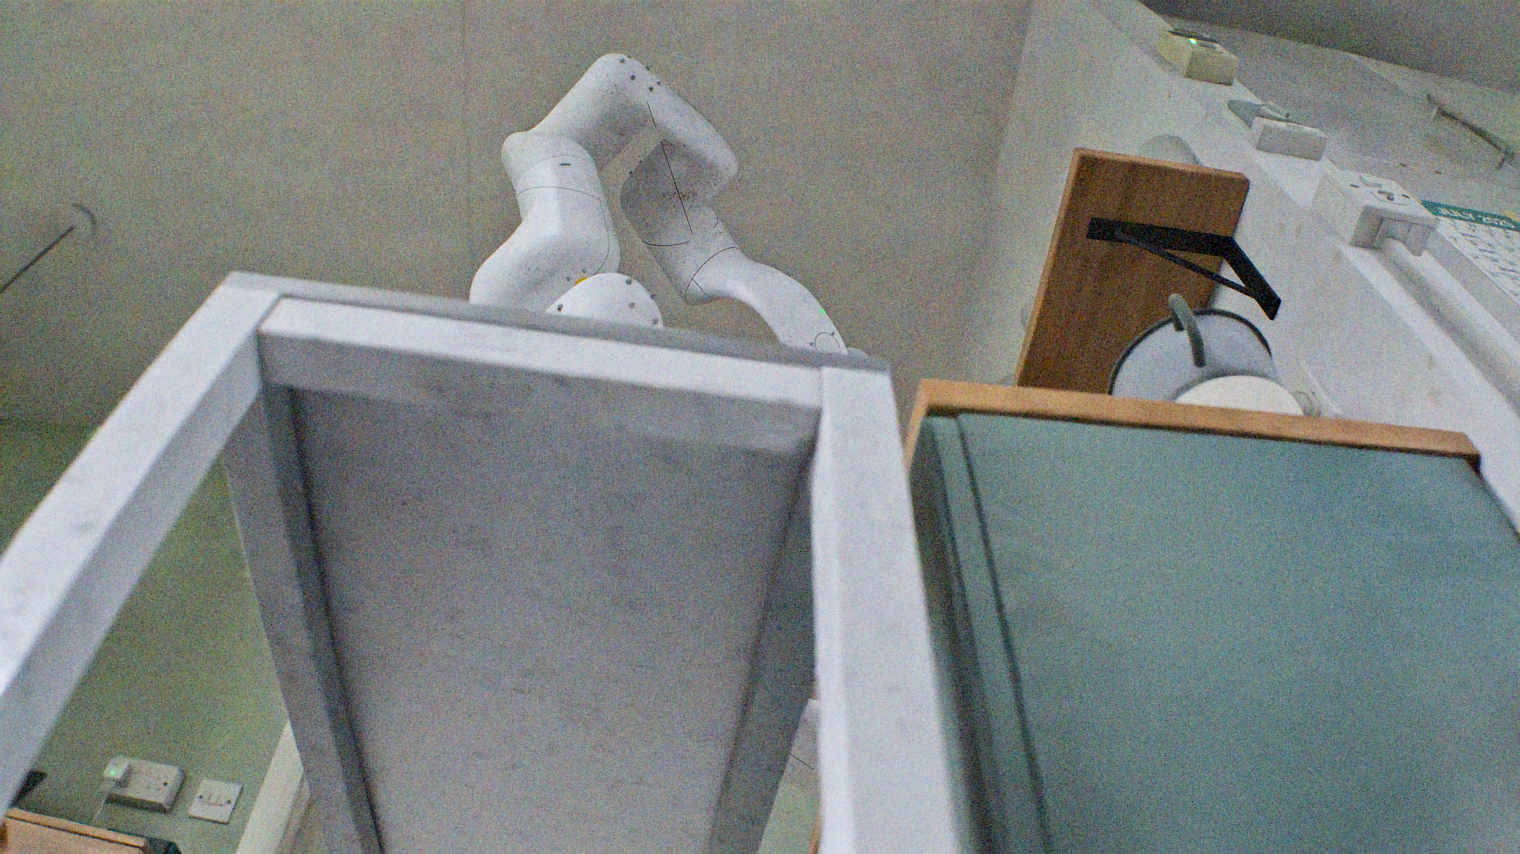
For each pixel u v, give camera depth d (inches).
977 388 24.39
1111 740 16.43
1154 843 14.80
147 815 65.63
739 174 82.72
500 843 35.08
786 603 24.66
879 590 16.95
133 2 72.83
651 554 25.82
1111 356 44.51
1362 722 16.95
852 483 19.12
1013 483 21.87
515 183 38.09
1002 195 79.67
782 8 74.28
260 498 23.02
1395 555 20.93
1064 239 41.09
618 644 27.98
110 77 76.70
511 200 84.34
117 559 15.33
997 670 17.65
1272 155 39.82
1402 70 63.67
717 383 21.17
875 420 20.87
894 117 79.41
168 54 75.73
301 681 27.29
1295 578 20.08
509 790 32.81
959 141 80.47
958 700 17.82
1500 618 19.43
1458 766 16.13
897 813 13.46
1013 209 76.17
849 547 17.69
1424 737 16.69
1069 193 39.88
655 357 21.58
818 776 46.18
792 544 23.65
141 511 16.05
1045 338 44.04
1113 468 22.64
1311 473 23.20
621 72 39.17
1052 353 44.50
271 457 22.25
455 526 25.41
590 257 35.51
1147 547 20.53
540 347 21.22
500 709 30.02
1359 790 15.70
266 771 70.47
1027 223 72.18
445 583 26.70
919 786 13.88
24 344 93.65
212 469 96.85
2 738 12.13
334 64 76.83
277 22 74.51
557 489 24.56
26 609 13.36
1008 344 75.19
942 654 19.41
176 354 18.90
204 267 88.26
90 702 72.56
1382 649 18.51
